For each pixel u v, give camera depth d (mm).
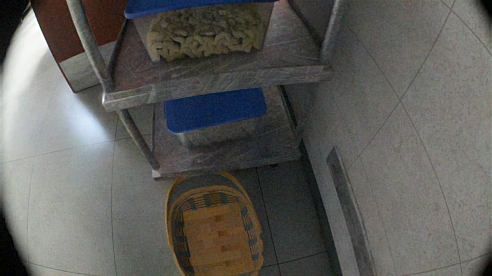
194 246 767
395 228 405
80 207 794
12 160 845
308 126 841
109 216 796
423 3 244
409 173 362
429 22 247
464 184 231
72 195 815
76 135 973
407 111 350
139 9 326
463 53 202
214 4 342
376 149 462
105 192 845
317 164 806
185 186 892
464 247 214
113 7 807
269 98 870
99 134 985
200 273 718
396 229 401
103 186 858
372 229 493
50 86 1152
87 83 1091
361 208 542
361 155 525
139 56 463
